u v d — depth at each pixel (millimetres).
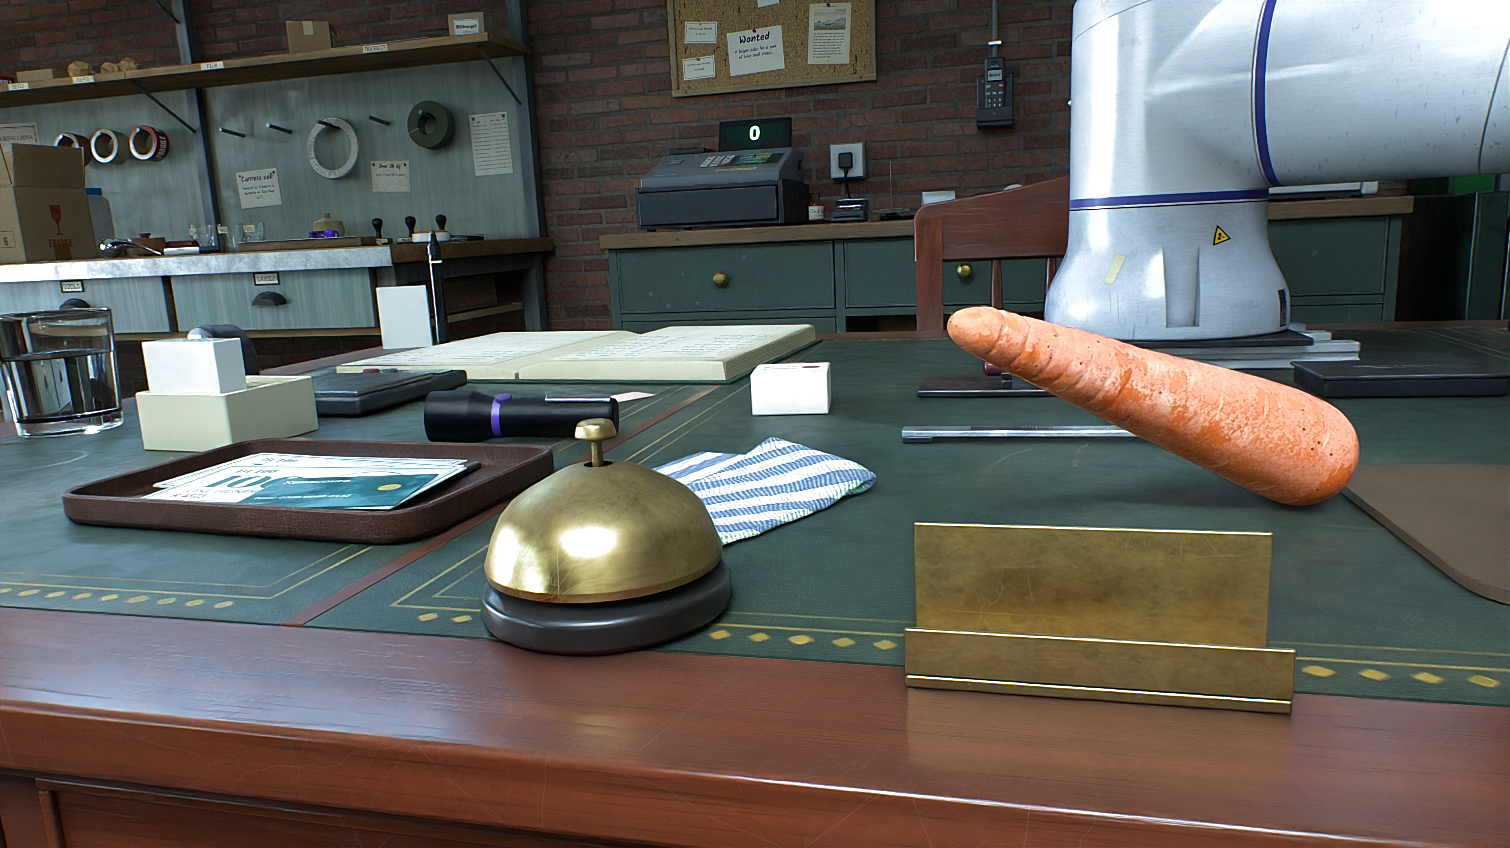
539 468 540
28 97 3116
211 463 601
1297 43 722
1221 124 767
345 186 3056
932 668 285
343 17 2995
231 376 677
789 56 2674
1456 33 662
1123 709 270
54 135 3291
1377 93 697
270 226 3152
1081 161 851
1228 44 752
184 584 410
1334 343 791
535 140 2873
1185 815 222
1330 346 792
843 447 602
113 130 3229
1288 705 262
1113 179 821
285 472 555
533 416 650
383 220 3046
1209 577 290
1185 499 461
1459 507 414
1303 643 305
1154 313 801
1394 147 714
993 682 281
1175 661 267
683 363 878
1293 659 259
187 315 2393
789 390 706
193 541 471
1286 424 411
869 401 751
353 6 2980
